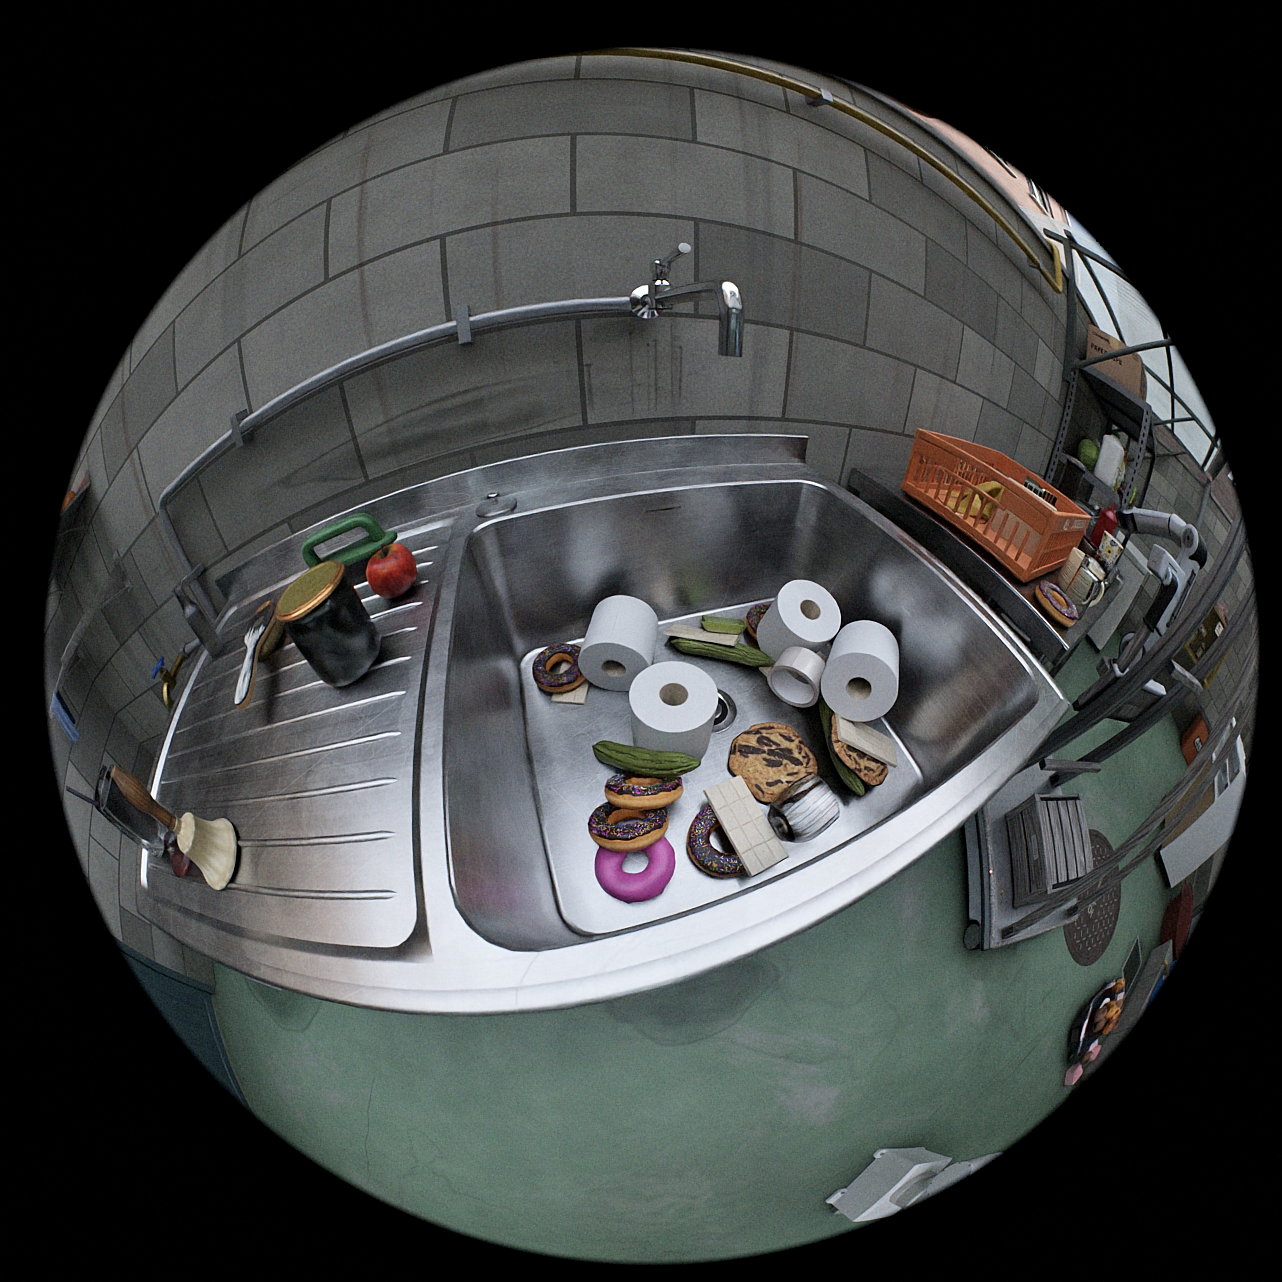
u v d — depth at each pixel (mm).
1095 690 491
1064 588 454
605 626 598
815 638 578
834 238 348
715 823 470
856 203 266
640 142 173
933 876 883
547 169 197
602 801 521
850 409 661
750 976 765
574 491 589
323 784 241
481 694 411
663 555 674
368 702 303
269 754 252
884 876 193
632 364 515
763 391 601
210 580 419
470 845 250
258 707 291
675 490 593
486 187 196
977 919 672
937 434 574
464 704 344
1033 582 469
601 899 424
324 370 308
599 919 405
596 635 591
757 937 178
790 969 765
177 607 385
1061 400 667
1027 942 586
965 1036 434
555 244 321
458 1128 326
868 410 669
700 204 297
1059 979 384
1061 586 463
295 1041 329
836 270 409
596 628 604
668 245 359
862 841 214
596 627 607
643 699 504
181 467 232
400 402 429
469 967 160
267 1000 397
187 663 476
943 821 213
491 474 558
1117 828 693
